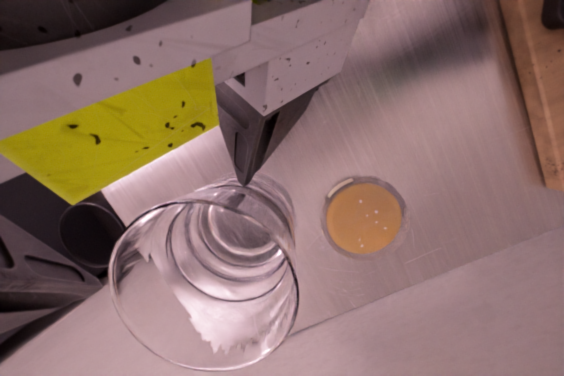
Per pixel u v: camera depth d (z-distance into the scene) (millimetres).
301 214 195
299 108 103
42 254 79
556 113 154
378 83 170
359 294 208
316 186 189
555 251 175
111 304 653
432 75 167
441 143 176
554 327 135
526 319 145
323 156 183
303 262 205
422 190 185
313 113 177
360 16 80
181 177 194
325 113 176
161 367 283
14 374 522
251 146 101
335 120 177
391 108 173
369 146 180
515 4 145
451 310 173
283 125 105
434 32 161
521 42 151
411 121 174
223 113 102
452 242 193
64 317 791
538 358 127
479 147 175
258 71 70
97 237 1129
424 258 197
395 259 199
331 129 179
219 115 106
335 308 213
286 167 187
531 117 165
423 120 173
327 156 183
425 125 174
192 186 195
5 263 62
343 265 203
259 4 57
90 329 546
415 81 168
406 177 183
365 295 208
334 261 203
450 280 196
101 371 345
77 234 1052
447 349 152
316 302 213
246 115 89
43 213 969
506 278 175
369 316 204
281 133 112
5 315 67
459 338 154
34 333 803
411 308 191
